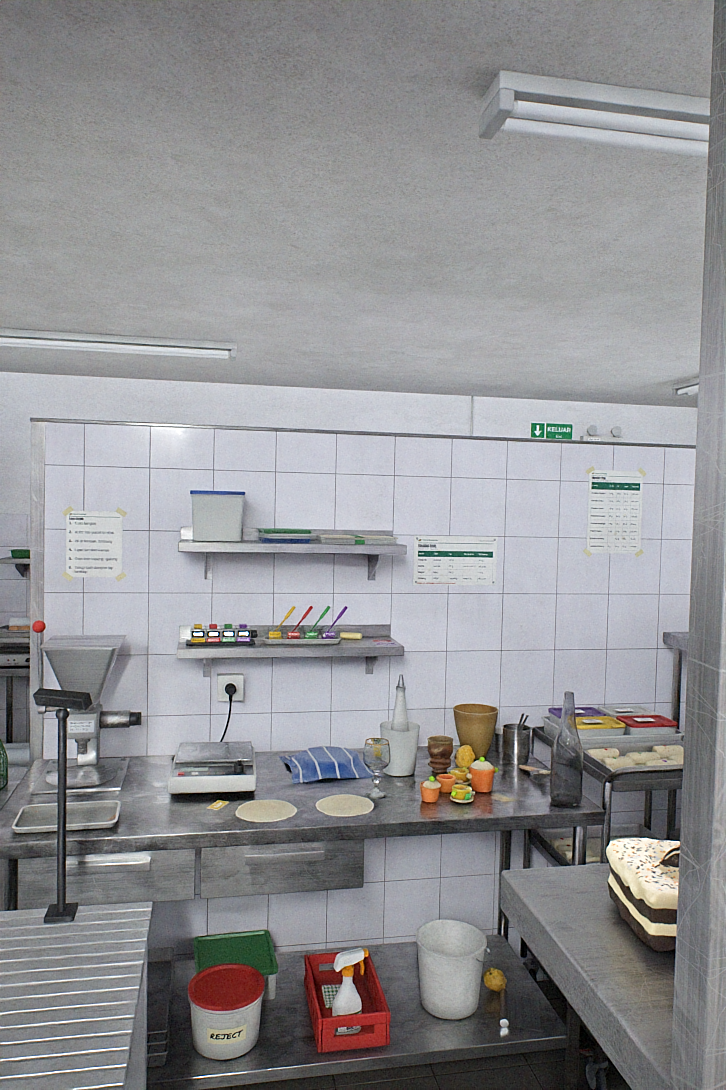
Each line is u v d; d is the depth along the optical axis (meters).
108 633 2.550
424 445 2.718
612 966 0.471
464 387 5.010
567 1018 2.246
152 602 2.571
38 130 1.685
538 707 2.843
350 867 2.074
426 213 2.104
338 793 2.273
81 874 1.920
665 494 2.897
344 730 2.712
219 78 1.465
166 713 2.597
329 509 2.666
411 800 2.231
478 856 2.827
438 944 2.475
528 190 1.940
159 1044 2.083
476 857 2.825
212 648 2.408
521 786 2.366
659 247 2.329
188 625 2.597
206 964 2.410
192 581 2.592
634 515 2.877
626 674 2.902
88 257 2.544
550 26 1.287
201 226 2.240
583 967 0.470
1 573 4.864
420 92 1.498
